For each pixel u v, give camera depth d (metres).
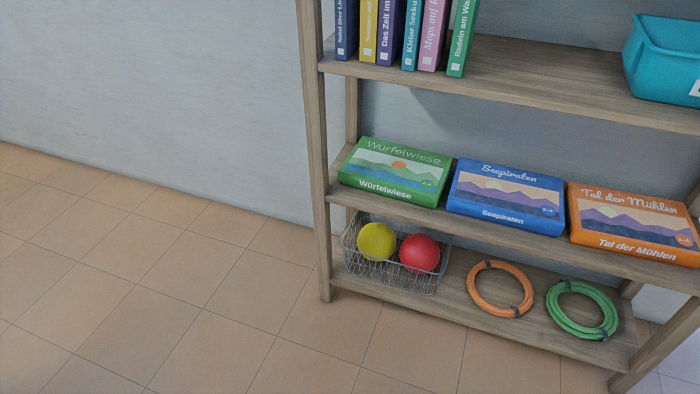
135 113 1.661
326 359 1.291
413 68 0.806
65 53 1.580
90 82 1.638
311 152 1.010
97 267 1.568
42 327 1.372
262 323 1.388
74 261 1.591
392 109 1.217
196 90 1.455
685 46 0.786
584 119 1.032
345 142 1.297
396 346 1.323
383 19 0.771
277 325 1.382
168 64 1.423
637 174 1.072
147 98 1.576
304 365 1.276
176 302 1.450
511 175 1.086
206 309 1.429
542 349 1.310
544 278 1.353
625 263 0.922
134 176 1.970
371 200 1.087
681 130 0.674
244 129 1.494
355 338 1.345
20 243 1.662
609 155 1.067
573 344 1.174
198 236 1.690
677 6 0.815
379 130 1.283
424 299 1.295
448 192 1.110
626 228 0.938
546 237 0.984
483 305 1.250
